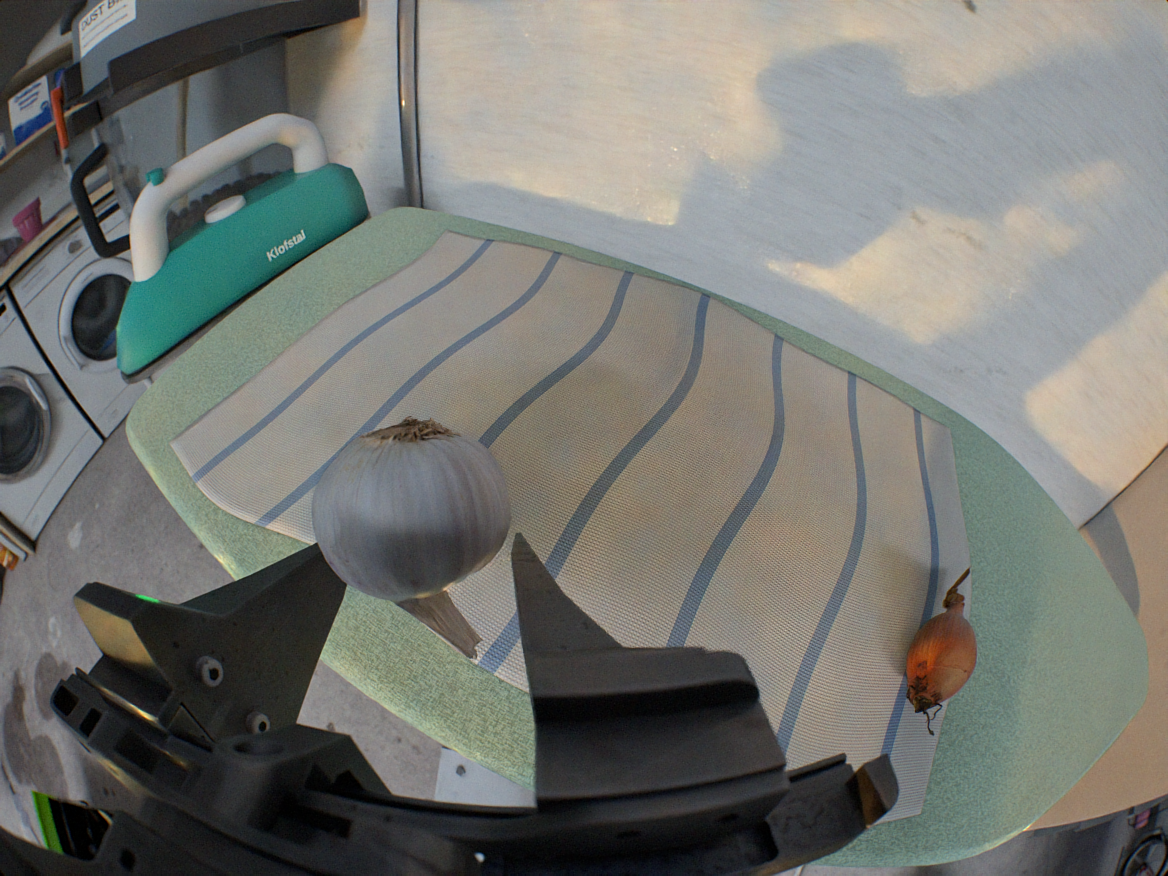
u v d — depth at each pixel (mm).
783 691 146
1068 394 281
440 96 391
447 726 129
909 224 296
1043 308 255
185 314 238
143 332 211
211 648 58
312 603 96
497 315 270
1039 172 179
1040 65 108
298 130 270
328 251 314
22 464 601
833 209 327
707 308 302
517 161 428
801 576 179
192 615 55
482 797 694
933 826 95
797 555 186
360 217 359
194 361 222
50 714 366
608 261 329
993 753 112
